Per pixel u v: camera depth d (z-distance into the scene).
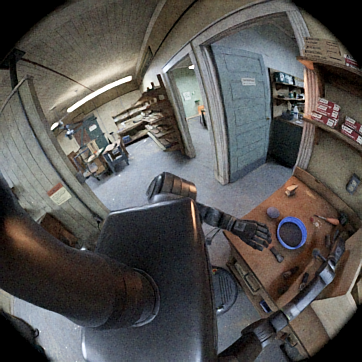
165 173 0.270
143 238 0.143
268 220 0.540
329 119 0.207
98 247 0.146
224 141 1.518
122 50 1.510
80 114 4.249
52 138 0.638
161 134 2.735
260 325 0.139
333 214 0.341
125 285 0.062
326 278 0.115
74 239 1.075
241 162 1.816
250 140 1.632
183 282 0.094
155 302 0.082
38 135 0.525
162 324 0.063
